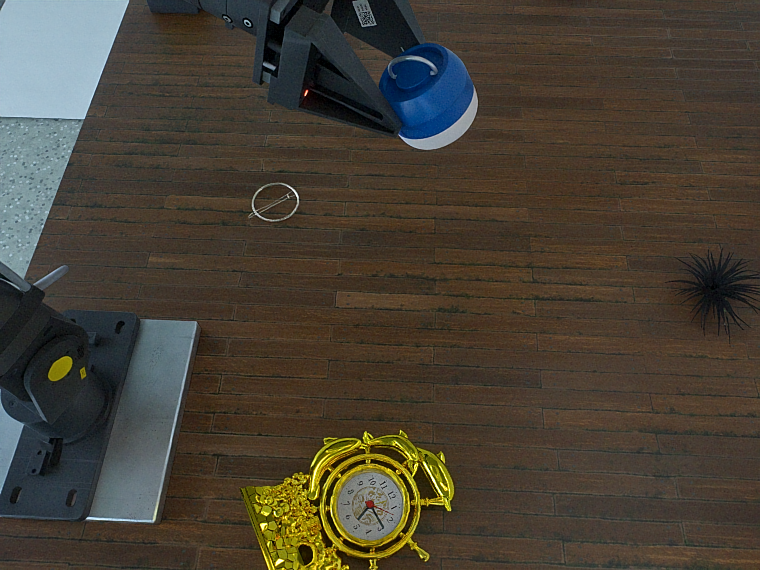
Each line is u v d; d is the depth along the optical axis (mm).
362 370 594
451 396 581
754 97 765
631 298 630
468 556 513
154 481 528
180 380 572
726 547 516
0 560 514
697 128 741
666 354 600
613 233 668
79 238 669
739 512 529
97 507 518
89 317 593
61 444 538
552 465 549
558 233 669
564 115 752
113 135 741
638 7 848
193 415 573
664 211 682
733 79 780
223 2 416
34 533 524
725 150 724
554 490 539
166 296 634
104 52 1729
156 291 637
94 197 696
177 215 683
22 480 519
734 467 547
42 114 1958
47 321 430
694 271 645
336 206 688
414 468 524
